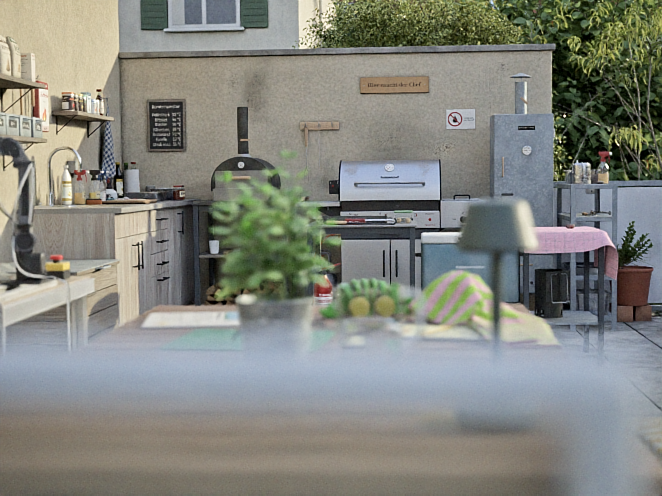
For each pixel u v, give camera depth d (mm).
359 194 7777
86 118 7301
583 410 288
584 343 6579
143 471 333
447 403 293
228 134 8446
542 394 288
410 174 7795
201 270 8535
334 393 297
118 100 8437
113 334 2348
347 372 297
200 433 326
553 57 13015
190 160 8482
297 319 1864
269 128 8420
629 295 7899
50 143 6836
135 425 328
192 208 8340
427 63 8299
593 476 293
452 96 8302
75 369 309
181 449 329
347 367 297
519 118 7764
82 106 7095
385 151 8368
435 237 6102
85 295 3744
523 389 288
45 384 310
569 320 6160
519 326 2372
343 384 296
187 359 305
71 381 308
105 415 1545
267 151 8433
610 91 12558
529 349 297
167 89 8457
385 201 7795
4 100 6065
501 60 8257
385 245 7795
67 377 309
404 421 1486
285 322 1853
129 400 308
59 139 7012
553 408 289
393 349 300
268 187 1840
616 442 288
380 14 9721
